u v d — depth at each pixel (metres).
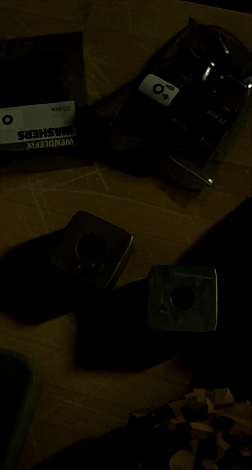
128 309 0.382
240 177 0.412
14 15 0.468
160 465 0.290
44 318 0.382
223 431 0.292
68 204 0.410
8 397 0.340
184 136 0.404
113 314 0.382
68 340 0.377
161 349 0.373
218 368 0.367
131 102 0.412
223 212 0.403
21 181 0.417
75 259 0.374
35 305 0.386
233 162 0.416
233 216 0.402
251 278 0.386
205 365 0.368
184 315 0.359
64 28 0.462
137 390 0.364
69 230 0.381
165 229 0.400
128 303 0.384
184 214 0.404
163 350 0.372
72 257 0.375
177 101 0.405
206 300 0.362
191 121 0.403
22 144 0.423
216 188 0.409
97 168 0.418
